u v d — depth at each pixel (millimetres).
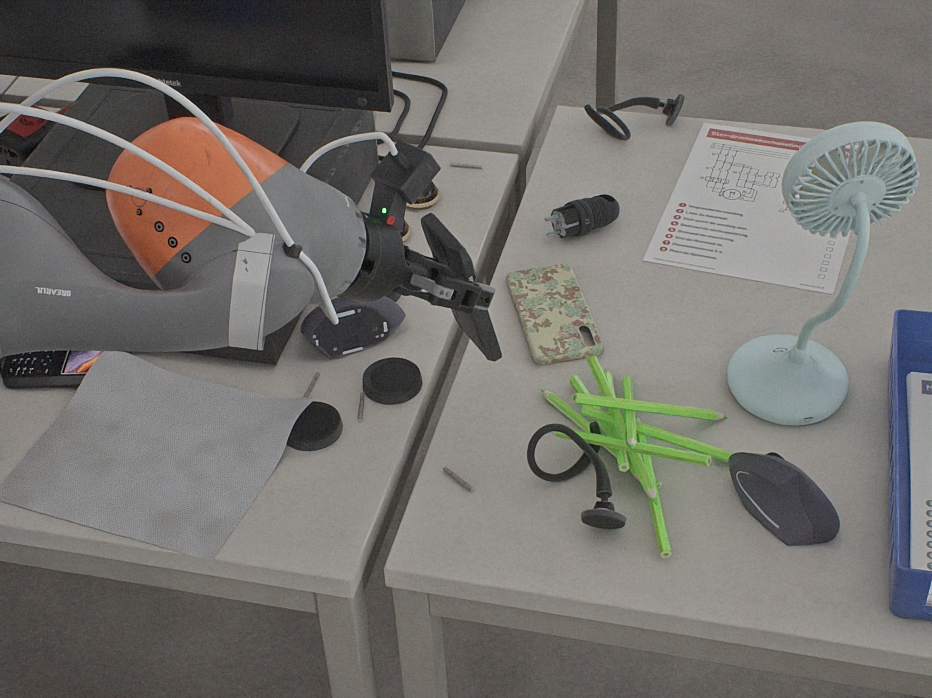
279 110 1756
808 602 1309
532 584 1337
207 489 1441
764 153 1836
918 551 1337
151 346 1118
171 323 1098
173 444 1490
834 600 1309
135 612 2304
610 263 1685
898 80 3376
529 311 1610
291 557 1373
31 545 1429
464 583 1344
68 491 1447
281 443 1474
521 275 1658
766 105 3322
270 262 1101
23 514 1428
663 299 1632
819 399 1469
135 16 1588
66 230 1612
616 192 1789
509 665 2198
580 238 1722
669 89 3390
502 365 1561
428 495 1424
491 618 1373
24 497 1443
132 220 1119
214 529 1401
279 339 1568
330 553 1374
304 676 2199
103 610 2309
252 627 2272
